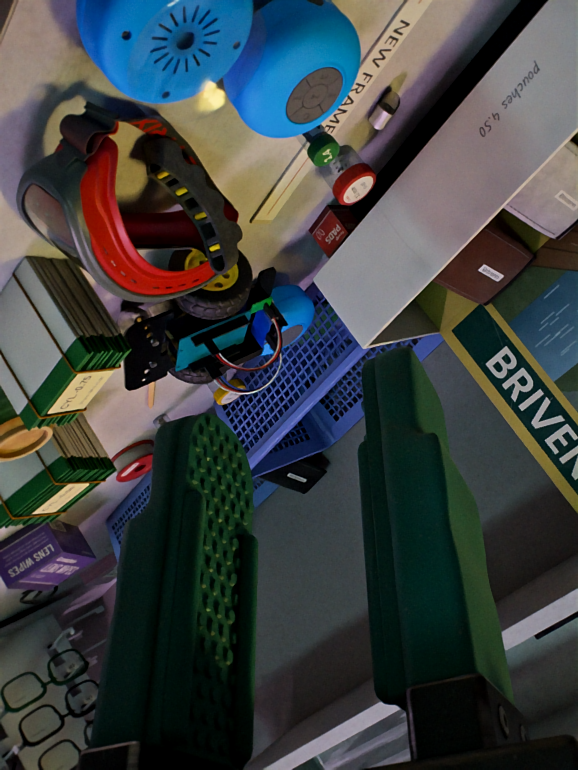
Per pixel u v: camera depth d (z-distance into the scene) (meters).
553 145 0.527
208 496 0.153
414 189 0.595
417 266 0.606
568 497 0.729
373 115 0.562
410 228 0.603
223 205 0.470
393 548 0.119
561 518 0.890
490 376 0.752
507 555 0.940
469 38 0.565
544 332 0.711
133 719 0.118
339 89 0.426
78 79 0.374
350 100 0.533
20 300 0.470
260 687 1.255
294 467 1.043
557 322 0.702
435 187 0.584
